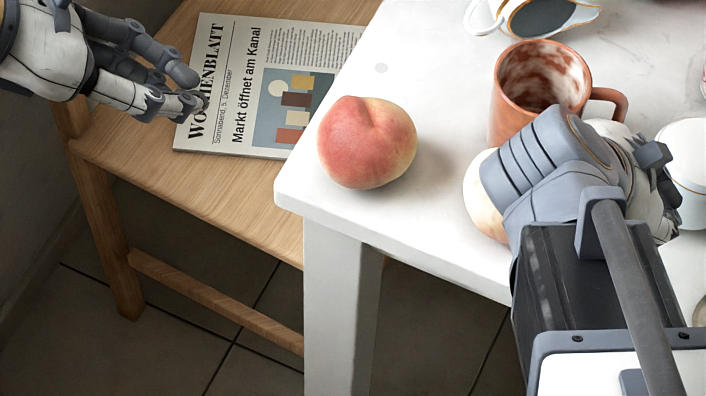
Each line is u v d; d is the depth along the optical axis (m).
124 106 0.898
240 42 1.549
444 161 1.128
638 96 1.172
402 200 1.105
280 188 1.109
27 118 1.659
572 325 0.616
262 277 1.905
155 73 0.965
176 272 1.680
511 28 1.198
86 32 0.926
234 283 1.898
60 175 1.823
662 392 0.523
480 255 1.080
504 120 1.069
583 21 1.175
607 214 0.629
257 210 1.435
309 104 1.504
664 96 1.173
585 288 0.639
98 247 1.699
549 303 0.629
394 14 1.213
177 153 1.471
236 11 1.583
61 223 1.876
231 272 1.908
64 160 1.816
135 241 1.930
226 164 1.465
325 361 1.407
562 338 0.592
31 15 0.853
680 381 0.530
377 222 1.093
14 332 1.844
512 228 0.732
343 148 1.054
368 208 1.100
